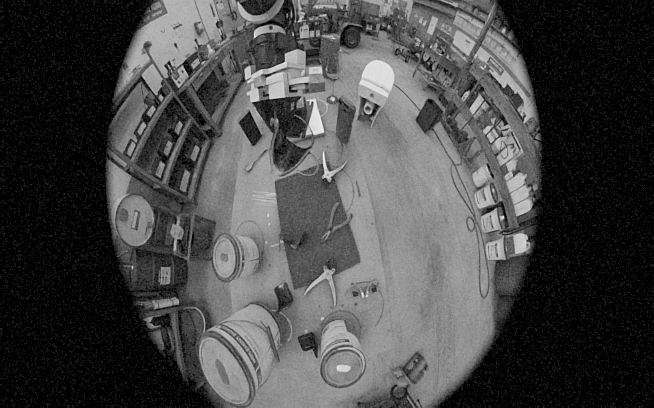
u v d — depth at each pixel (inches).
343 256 12.77
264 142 19.69
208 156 53.88
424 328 21.94
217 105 61.16
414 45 117.76
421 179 48.53
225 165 51.25
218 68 68.85
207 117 46.81
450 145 59.24
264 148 19.16
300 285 11.34
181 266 25.17
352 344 5.91
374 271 12.00
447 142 60.19
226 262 8.06
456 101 54.04
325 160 18.18
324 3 133.80
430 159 53.51
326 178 16.55
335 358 5.23
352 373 4.43
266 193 15.99
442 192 45.32
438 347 15.75
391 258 35.85
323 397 13.48
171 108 31.71
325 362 5.01
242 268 8.66
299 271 12.01
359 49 119.09
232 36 70.38
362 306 10.33
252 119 16.81
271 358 5.36
